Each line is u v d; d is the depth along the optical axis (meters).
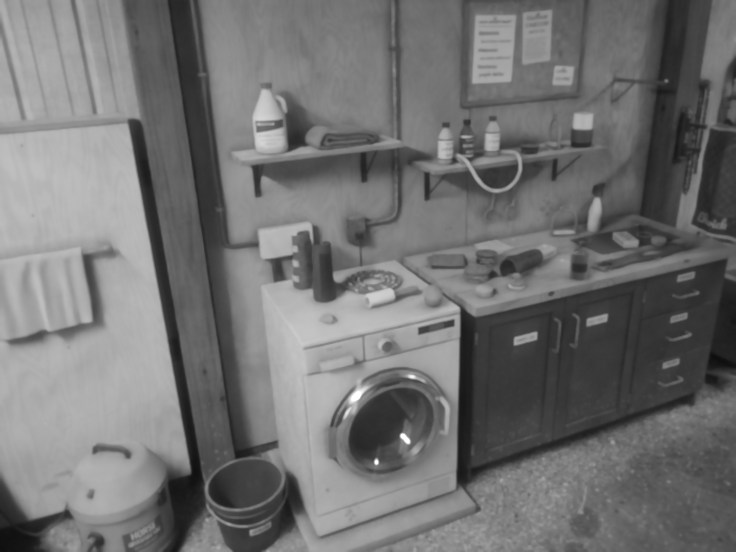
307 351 2.043
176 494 2.683
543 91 2.824
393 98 2.540
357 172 2.608
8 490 2.357
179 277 2.335
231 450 2.687
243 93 2.317
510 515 2.505
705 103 3.174
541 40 2.729
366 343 2.125
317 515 2.307
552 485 2.655
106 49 2.147
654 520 2.451
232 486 2.503
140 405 2.451
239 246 2.487
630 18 2.885
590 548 2.335
